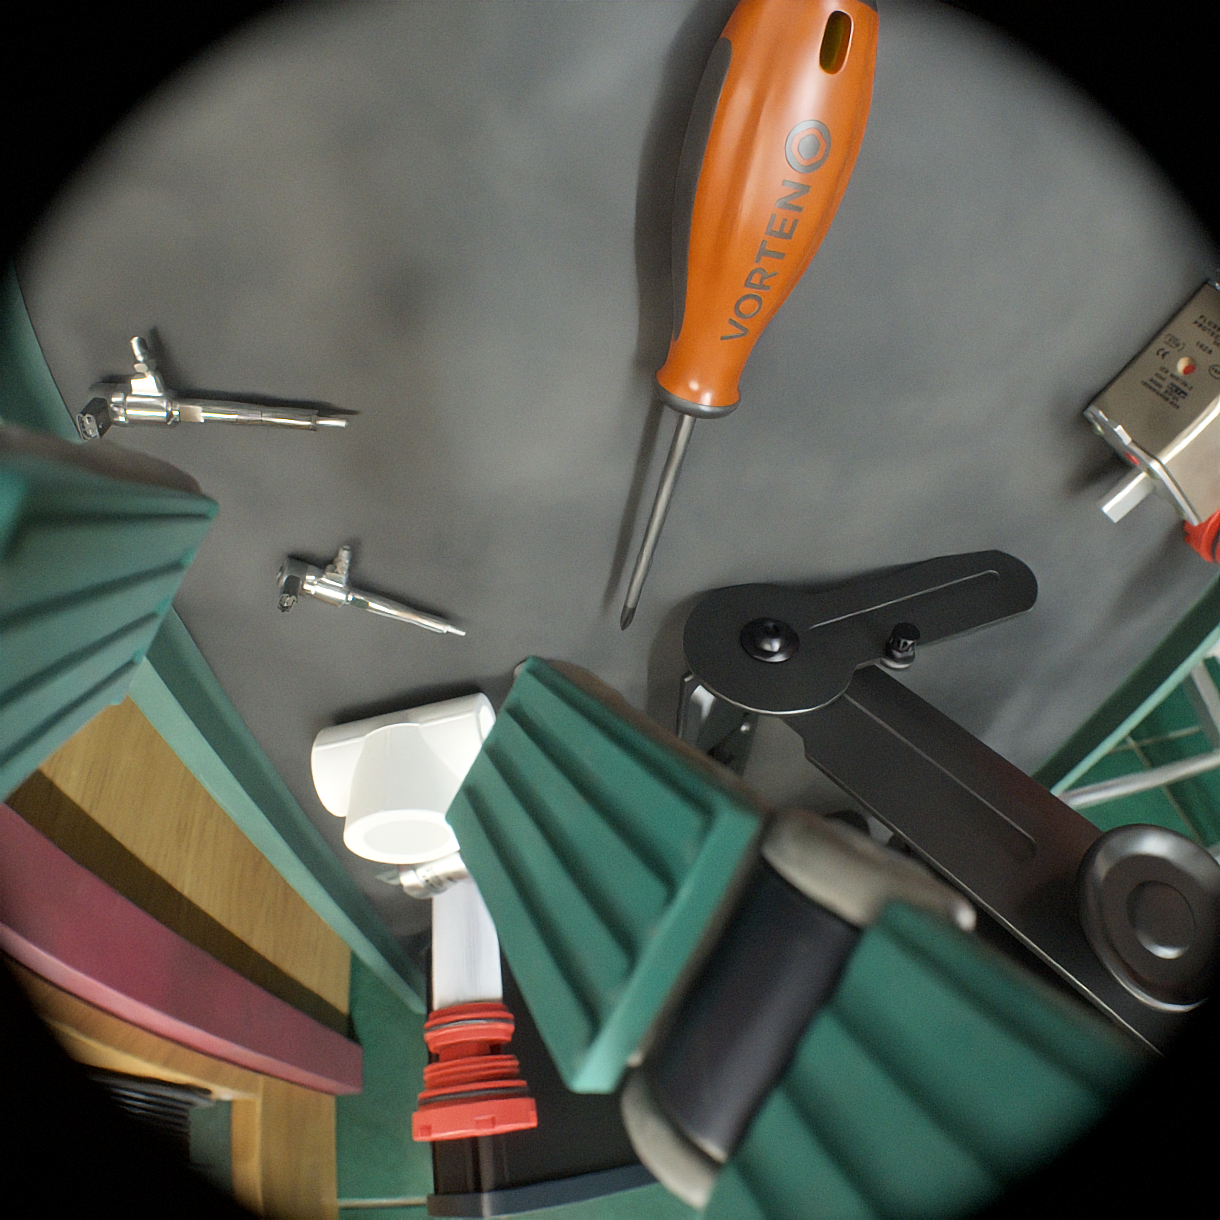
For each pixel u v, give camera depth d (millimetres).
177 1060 233
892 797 138
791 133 80
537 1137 266
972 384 146
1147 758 693
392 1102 424
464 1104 214
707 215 91
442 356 120
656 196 106
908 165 107
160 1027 219
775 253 93
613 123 96
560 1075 295
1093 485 180
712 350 109
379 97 87
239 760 193
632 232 110
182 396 115
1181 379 134
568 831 55
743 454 150
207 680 174
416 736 179
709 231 93
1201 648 248
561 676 70
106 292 97
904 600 179
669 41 88
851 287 124
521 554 161
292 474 132
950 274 124
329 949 437
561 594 174
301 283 105
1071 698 287
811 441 151
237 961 293
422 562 157
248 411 115
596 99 93
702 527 165
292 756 207
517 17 82
